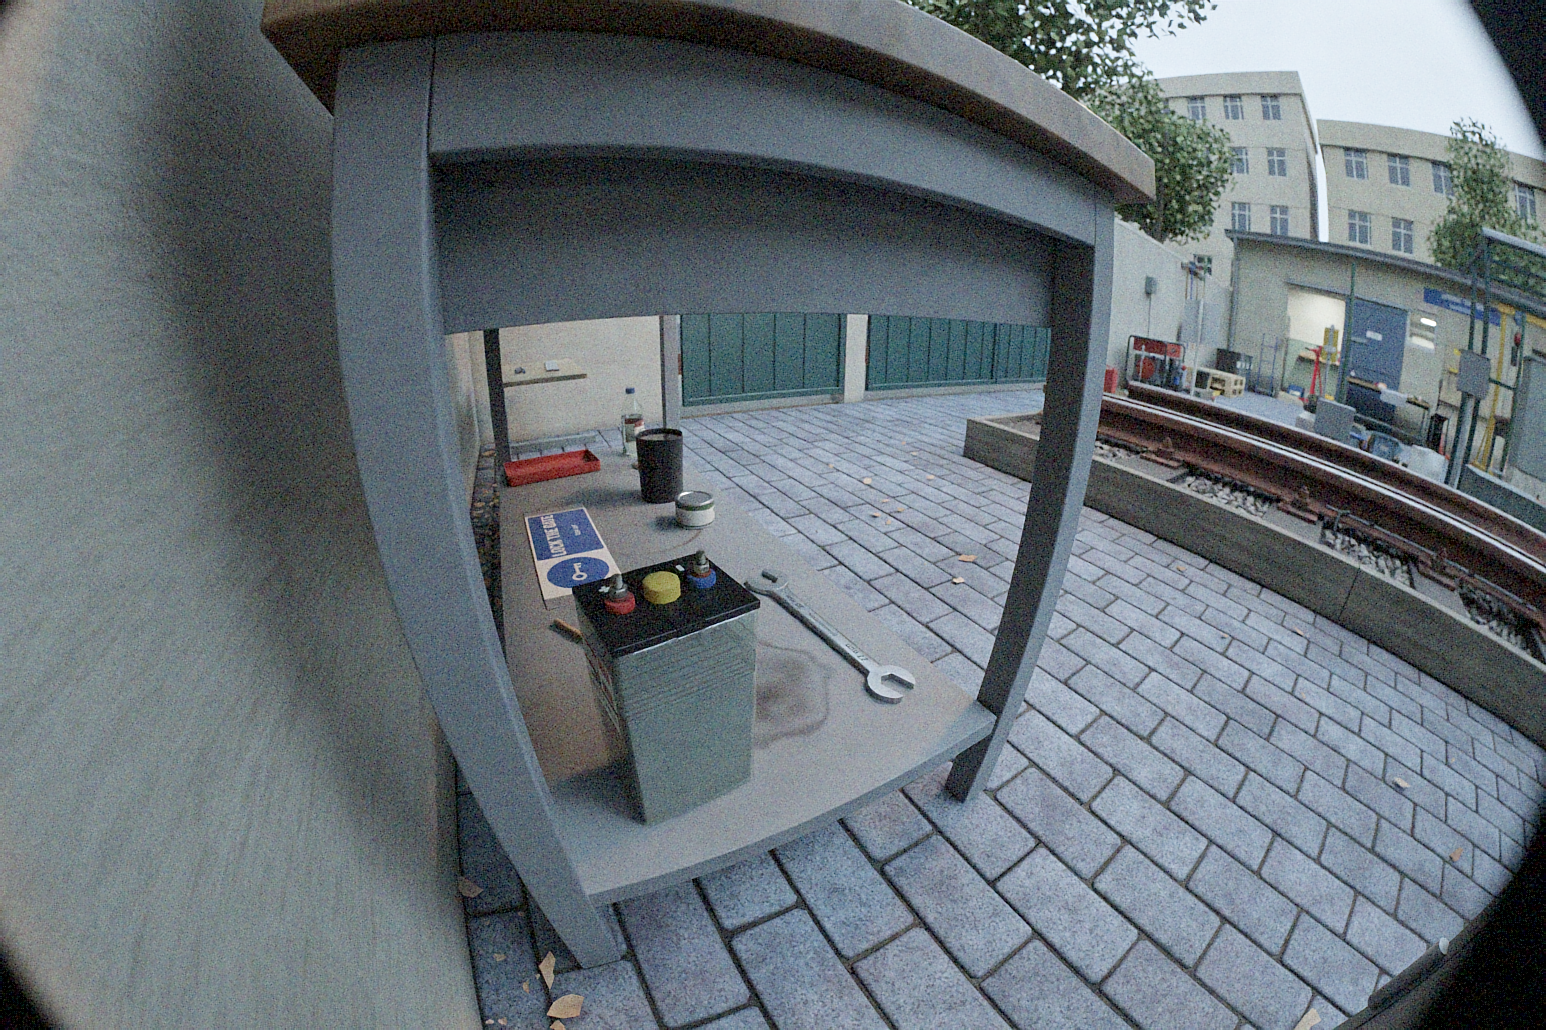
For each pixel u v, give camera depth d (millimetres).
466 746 249
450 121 160
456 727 243
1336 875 231
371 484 193
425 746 536
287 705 244
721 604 389
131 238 112
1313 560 806
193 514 181
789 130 221
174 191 139
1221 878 342
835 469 1978
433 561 215
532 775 275
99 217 85
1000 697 526
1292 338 7320
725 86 201
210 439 204
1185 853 404
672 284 268
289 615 282
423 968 261
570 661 645
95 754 69
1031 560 477
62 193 57
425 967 265
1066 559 470
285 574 289
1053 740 668
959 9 5603
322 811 238
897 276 327
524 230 227
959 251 343
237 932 101
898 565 1250
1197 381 4614
